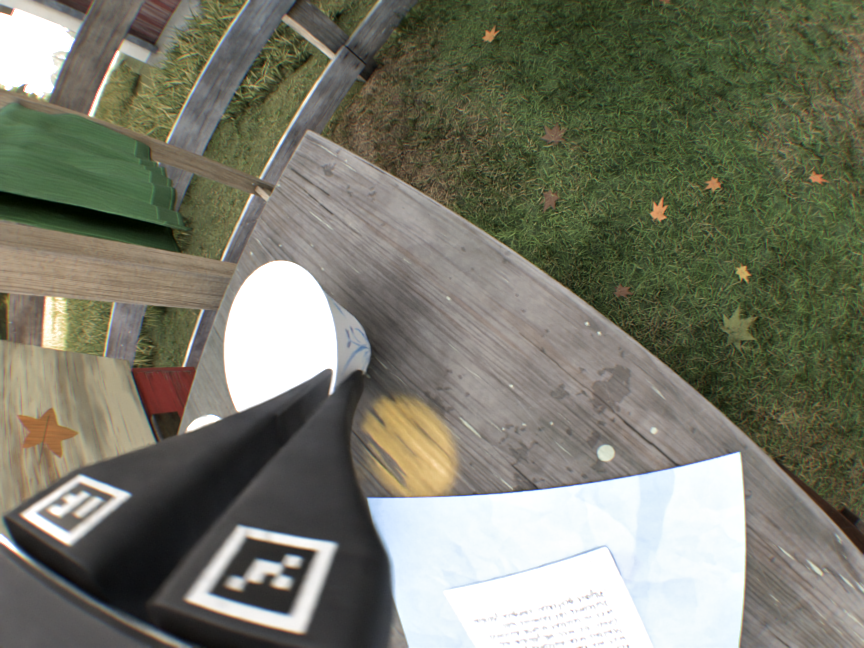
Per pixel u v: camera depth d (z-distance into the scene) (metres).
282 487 0.066
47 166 0.292
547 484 0.162
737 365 0.698
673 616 0.122
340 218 0.231
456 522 0.182
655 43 0.789
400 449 0.202
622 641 0.132
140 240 0.402
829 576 0.085
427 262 0.198
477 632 0.170
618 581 0.138
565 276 0.933
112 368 0.814
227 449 0.081
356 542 0.052
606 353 0.153
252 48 0.890
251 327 0.191
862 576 0.074
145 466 0.063
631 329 0.844
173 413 0.870
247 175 0.993
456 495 0.184
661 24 0.773
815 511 0.096
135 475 0.059
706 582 0.118
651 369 0.143
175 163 0.779
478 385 0.181
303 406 0.132
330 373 0.166
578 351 0.159
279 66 1.628
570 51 0.924
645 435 0.142
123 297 0.295
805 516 0.099
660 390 0.140
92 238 0.265
